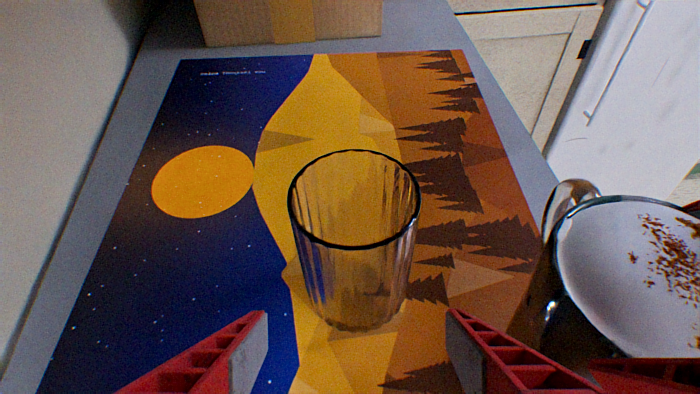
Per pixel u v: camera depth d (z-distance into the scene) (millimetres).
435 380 242
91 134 398
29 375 249
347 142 382
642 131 1240
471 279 286
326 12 482
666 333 128
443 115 406
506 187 342
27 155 308
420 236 310
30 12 327
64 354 256
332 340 259
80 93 386
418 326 264
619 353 129
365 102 422
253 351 126
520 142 379
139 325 268
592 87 1093
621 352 129
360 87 439
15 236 287
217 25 480
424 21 536
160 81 454
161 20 549
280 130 394
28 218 302
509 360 107
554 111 1163
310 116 408
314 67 466
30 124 314
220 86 444
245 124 401
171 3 583
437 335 260
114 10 473
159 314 272
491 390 100
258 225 320
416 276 288
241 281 288
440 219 321
